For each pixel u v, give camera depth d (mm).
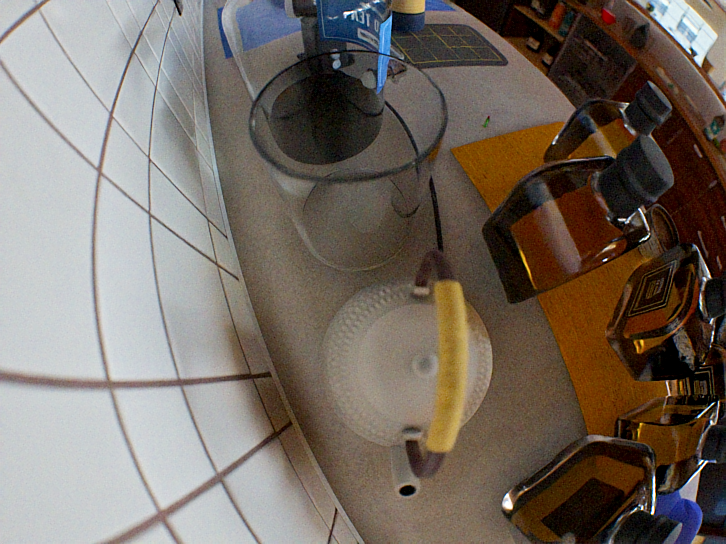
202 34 504
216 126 389
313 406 280
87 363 68
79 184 86
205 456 114
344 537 206
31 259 50
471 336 212
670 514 145
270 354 295
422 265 193
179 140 248
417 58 432
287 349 297
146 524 52
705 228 780
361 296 238
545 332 299
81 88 82
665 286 206
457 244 330
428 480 254
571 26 1073
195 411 129
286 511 152
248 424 181
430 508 243
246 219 340
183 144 258
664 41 654
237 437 157
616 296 307
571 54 1320
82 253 83
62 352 56
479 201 347
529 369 288
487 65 437
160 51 217
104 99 109
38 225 56
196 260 216
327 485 252
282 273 320
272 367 290
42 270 56
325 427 273
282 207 344
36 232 54
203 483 100
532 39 1540
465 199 347
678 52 596
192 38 399
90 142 96
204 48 476
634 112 194
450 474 256
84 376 64
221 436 140
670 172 116
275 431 224
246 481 134
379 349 193
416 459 157
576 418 266
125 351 94
